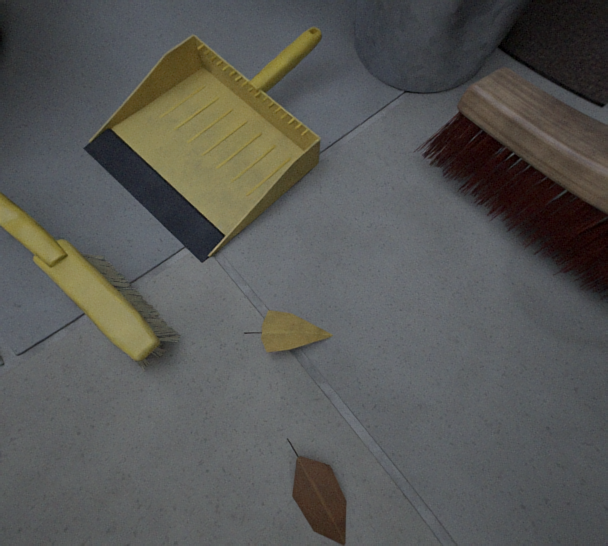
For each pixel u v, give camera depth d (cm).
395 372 40.0
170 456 36.9
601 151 36.1
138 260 44.4
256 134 50.9
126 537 34.9
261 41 57.4
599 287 43.7
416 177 49.1
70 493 36.1
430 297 43.1
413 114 52.8
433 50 47.2
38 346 41.1
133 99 50.3
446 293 43.3
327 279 43.8
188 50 51.6
